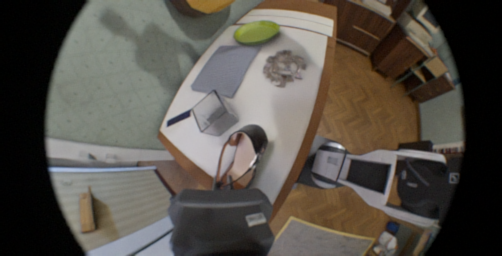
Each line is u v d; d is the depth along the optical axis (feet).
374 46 2.389
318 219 2.436
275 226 2.678
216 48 1.231
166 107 1.219
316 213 2.513
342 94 3.157
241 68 0.973
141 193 2.393
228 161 0.832
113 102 0.521
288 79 0.875
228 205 0.265
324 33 0.935
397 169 1.819
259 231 0.190
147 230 1.308
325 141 2.509
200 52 1.303
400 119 2.231
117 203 1.296
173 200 0.246
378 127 2.547
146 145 1.069
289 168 0.726
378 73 2.871
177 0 0.455
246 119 0.880
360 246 1.555
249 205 0.282
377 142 2.463
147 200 2.355
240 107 0.917
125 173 2.450
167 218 2.125
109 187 1.404
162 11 0.507
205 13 0.721
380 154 0.524
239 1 1.210
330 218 2.338
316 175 1.155
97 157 0.398
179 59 1.069
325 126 3.090
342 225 2.131
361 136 2.697
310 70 0.860
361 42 2.728
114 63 0.393
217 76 1.031
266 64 0.949
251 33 1.139
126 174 2.460
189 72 1.324
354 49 3.309
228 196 0.302
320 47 0.899
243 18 1.350
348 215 2.180
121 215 1.135
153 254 0.837
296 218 2.610
